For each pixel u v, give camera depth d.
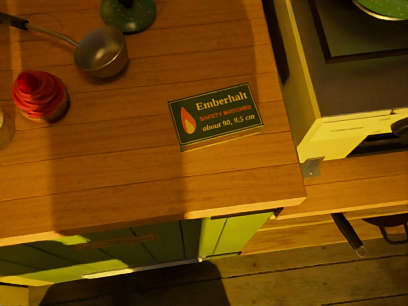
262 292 1.301
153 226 0.630
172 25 0.580
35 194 0.486
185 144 0.489
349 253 1.350
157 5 0.592
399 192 0.661
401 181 0.667
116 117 0.525
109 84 0.543
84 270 1.024
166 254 0.973
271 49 0.567
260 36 0.575
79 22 0.579
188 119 0.501
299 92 0.561
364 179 0.668
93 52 0.553
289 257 1.342
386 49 0.538
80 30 0.574
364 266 1.336
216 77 0.550
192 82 0.546
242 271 1.323
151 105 0.532
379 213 0.966
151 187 0.491
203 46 0.568
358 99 0.510
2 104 0.529
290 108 0.610
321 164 0.676
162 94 0.539
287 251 1.349
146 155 0.506
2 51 0.559
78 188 0.490
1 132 0.483
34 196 0.486
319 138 0.558
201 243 0.883
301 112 0.562
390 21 0.555
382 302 1.297
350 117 0.510
